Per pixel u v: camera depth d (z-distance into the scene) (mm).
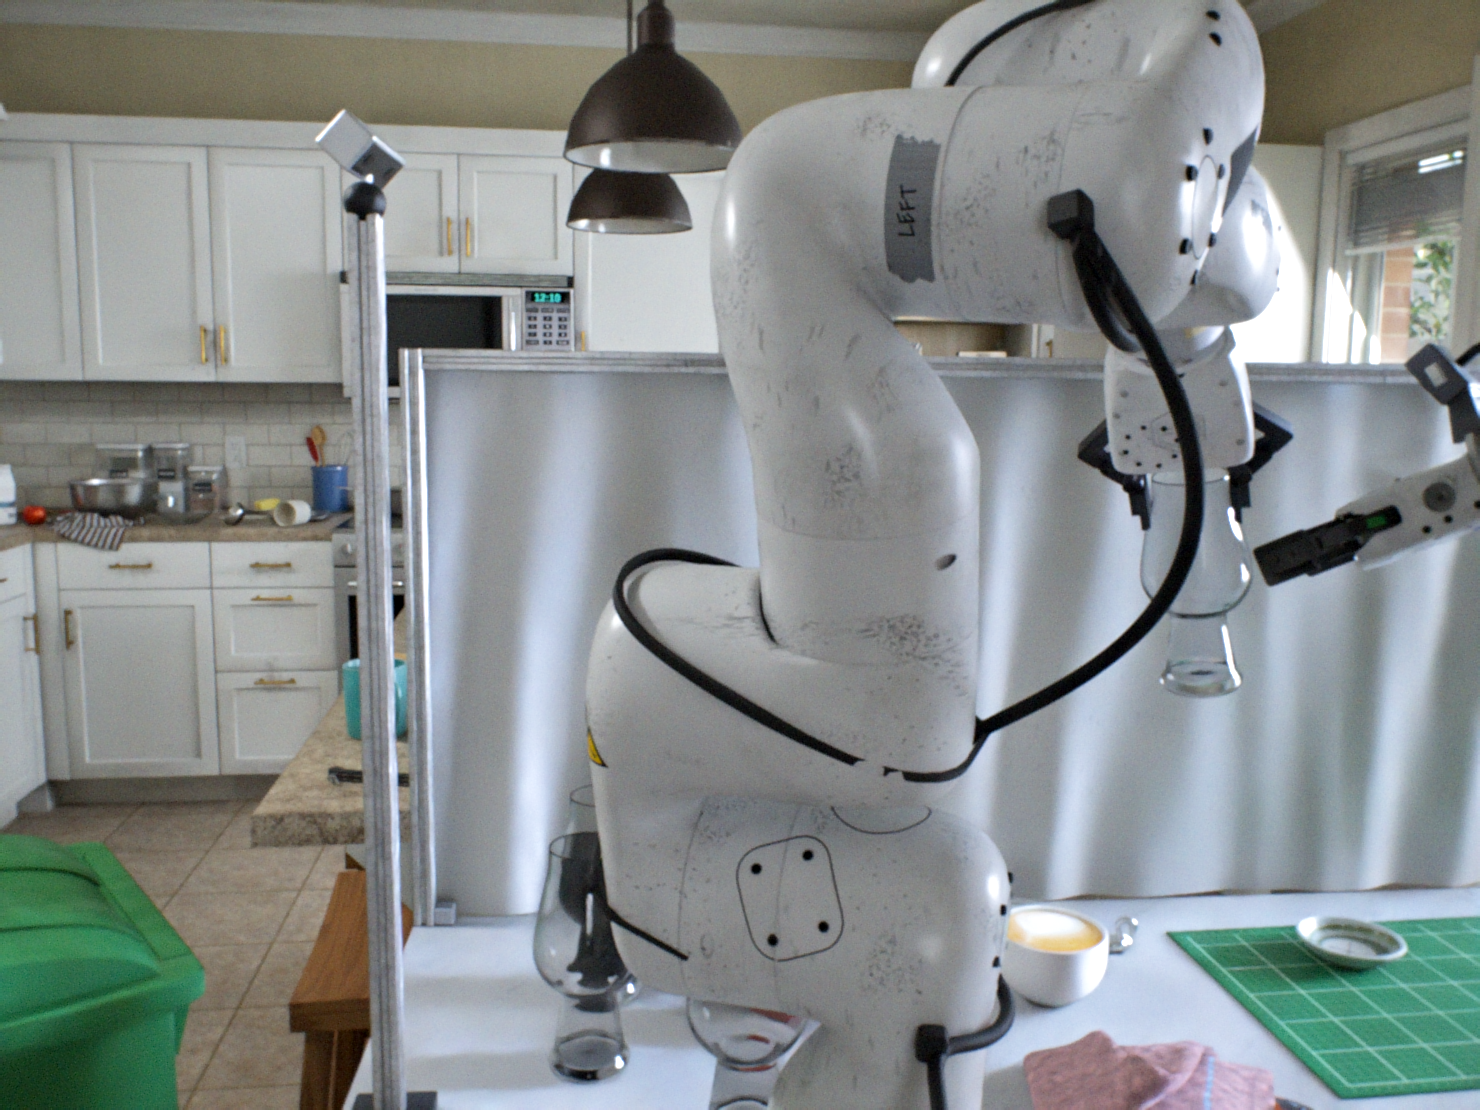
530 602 1246
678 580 508
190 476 4503
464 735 1266
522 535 1237
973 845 523
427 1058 1009
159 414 4461
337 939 1734
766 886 518
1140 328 412
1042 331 4520
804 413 431
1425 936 1250
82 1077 1257
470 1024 1064
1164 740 1331
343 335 4123
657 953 532
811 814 538
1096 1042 963
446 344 4185
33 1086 1229
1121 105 410
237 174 4100
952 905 502
